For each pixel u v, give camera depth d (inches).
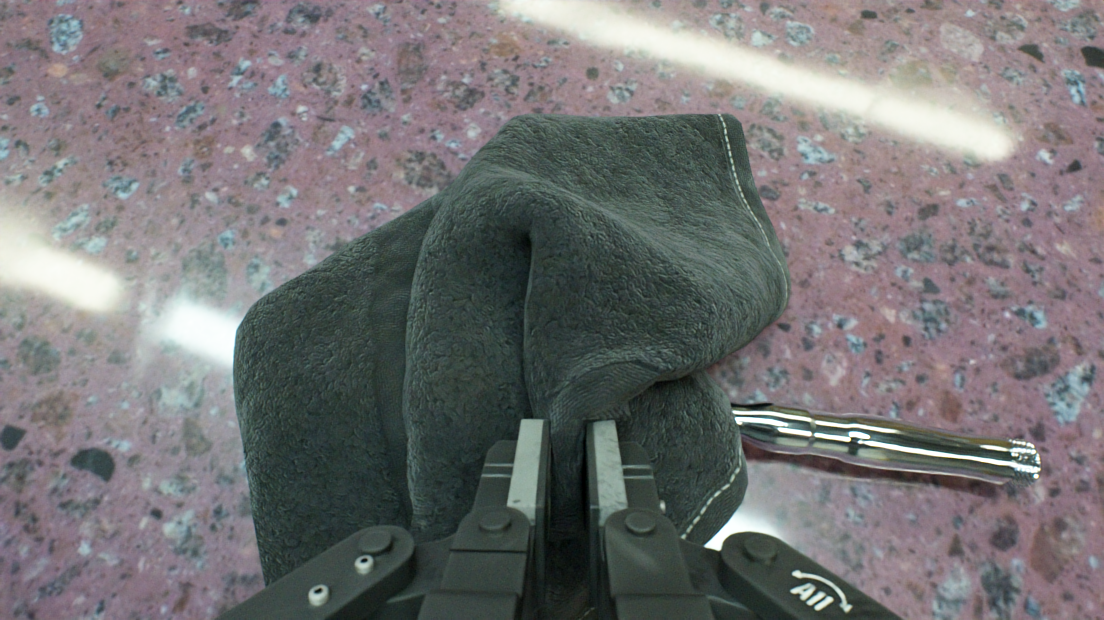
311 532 6.65
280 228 8.70
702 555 4.08
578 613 6.18
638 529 3.94
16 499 7.38
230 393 7.86
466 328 6.31
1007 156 9.25
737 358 8.09
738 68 9.78
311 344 6.91
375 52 9.82
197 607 6.99
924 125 9.43
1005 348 8.18
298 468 6.63
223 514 7.34
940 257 8.64
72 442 7.62
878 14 10.21
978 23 10.17
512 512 4.20
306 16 10.07
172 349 8.05
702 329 6.00
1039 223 8.85
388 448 6.65
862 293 8.44
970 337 8.23
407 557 3.76
